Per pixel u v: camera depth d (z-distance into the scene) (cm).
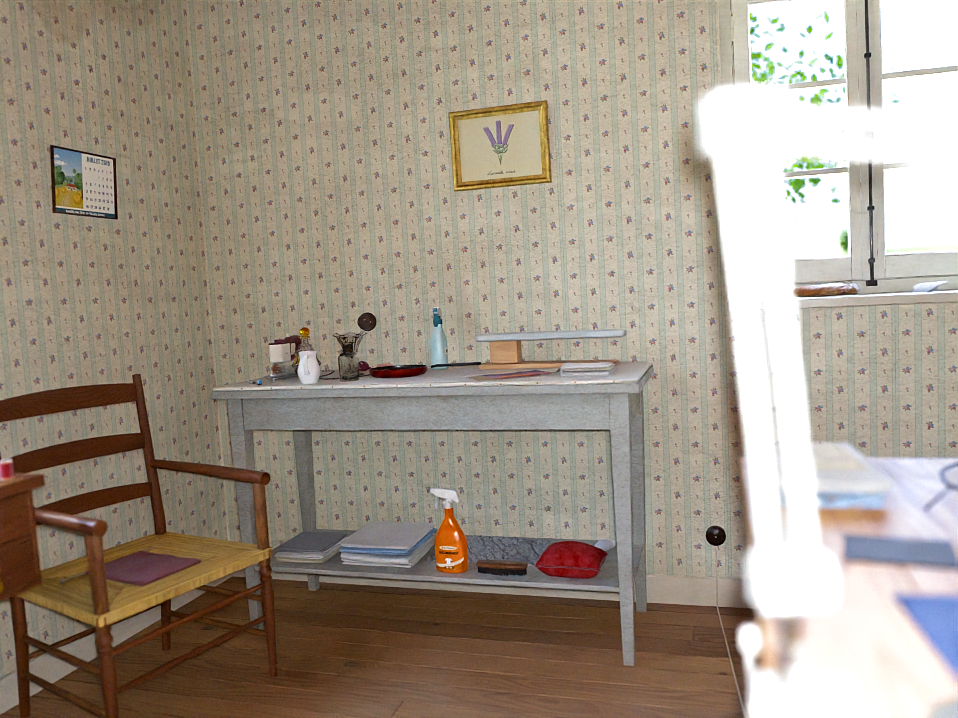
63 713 216.1
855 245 280.5
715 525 266.3
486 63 274.2
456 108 278.9
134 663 246.0
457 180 279.8
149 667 242.7
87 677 237.5
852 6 273.4
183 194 302.8
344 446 304.5
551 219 272.8
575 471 278.7
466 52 275.9
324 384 246.2
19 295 229.5
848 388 250.0
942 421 243.0
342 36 288.9
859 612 80.0
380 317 295.0
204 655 249.6
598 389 218.7
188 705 217.8
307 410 250.6
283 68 297.0
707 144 59.5
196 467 240.7
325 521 310.1
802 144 58.7
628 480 222.3
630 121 261.9
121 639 262.5
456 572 245.4
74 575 213.6
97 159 258.3
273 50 297.5
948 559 92.9
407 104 284.0
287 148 299.6
